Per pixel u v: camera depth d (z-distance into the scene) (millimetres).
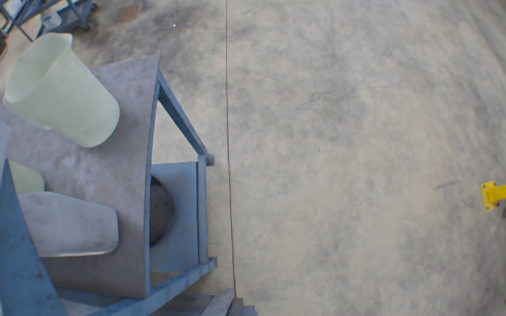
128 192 515
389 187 1383
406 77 1655
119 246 475
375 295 1174
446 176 1383
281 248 1297
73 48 1913
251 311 1092
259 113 1576
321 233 1315
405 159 1438
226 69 1711
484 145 1444
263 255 1288
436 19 1919
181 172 1233
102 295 444
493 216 1254
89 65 1810
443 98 1589
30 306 176
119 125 573
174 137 1541
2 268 153
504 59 1779
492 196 1246
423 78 1653
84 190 519
